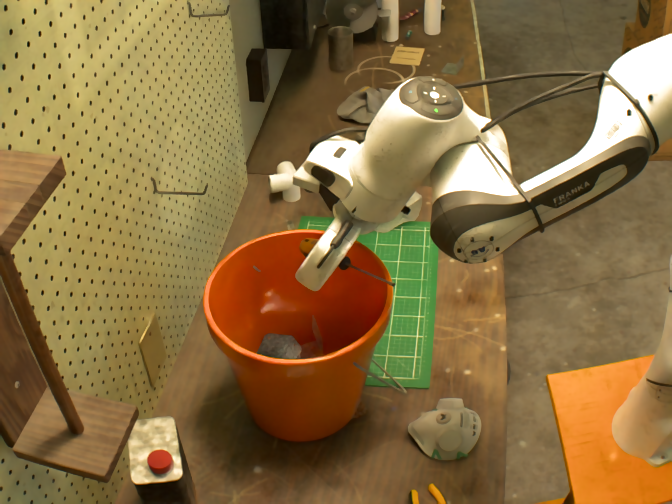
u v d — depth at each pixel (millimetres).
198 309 1272
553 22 4316
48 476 702
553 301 2222
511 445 1712
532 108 3419
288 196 1543
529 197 655
